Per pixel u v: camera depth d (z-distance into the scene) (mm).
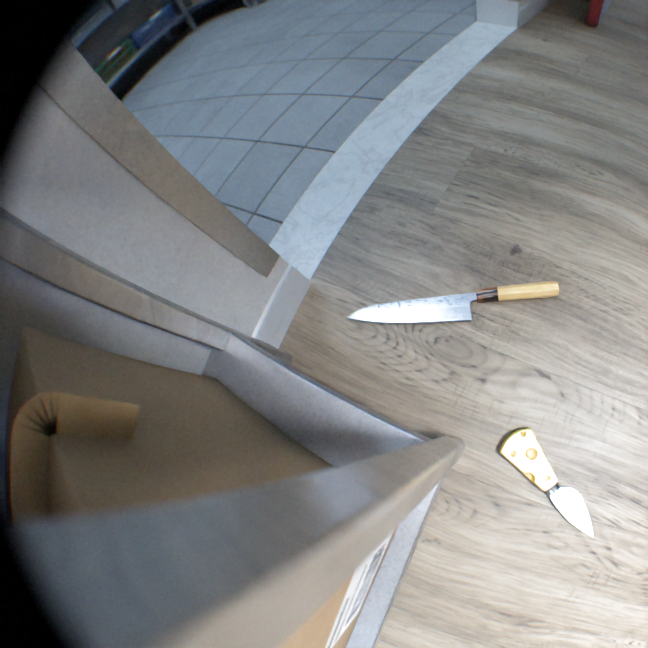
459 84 653
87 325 142
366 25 764
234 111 645
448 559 418
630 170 601
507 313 512
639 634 390
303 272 516
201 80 730
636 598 408
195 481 126
